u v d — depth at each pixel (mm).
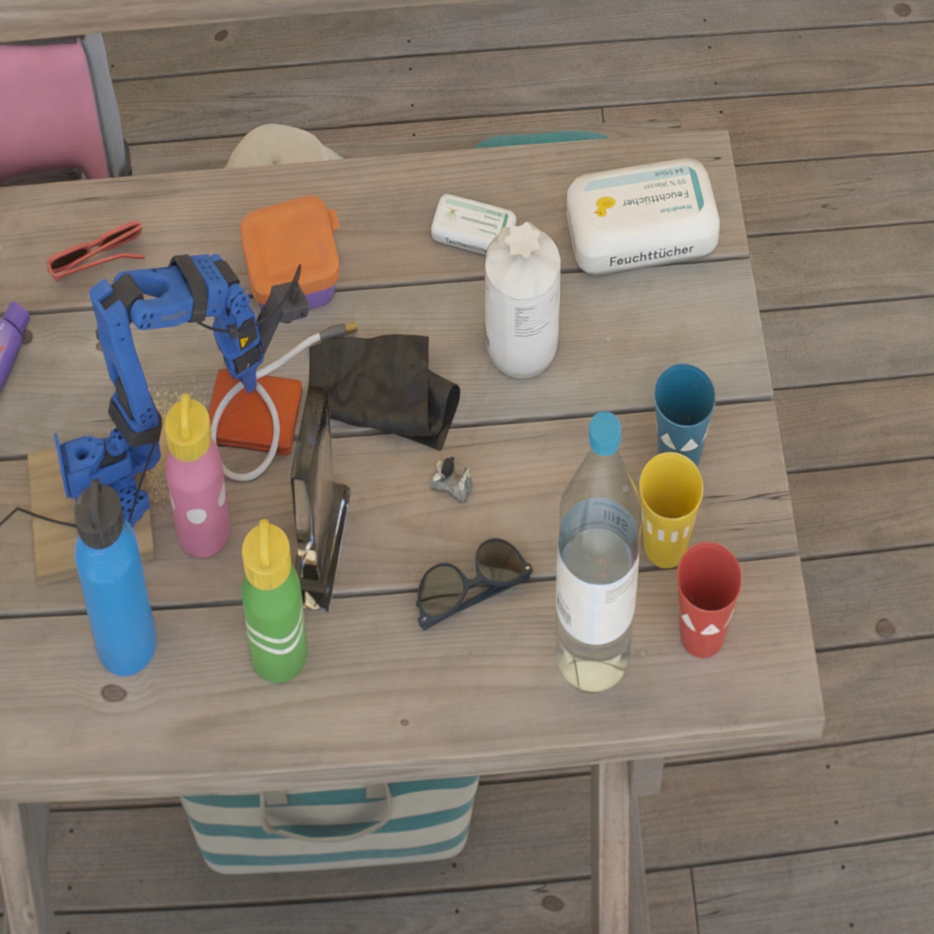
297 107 3675
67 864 2823
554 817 2864
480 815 2868
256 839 2702
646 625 2161
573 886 2801
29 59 2610
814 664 2127
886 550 3124
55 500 2240
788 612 2166
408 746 2082
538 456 2291
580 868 2817
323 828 2685
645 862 2820
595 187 2444
